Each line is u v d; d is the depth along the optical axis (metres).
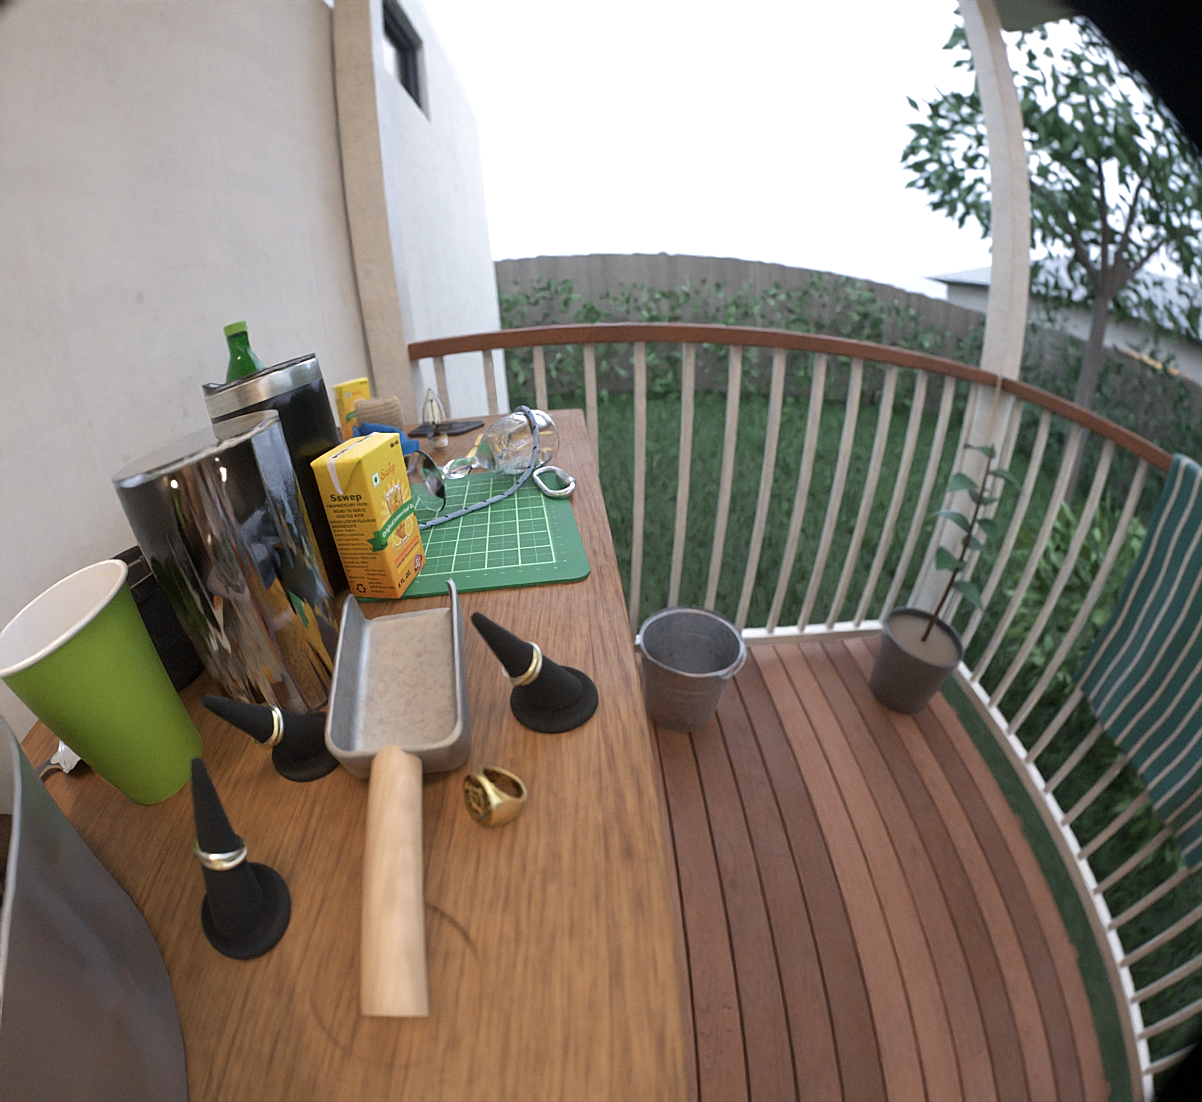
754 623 1.630
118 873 0.141
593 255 4.548
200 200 0.353
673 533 2.252
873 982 0.568
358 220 0.736
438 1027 0.108
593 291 4.811
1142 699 0.383
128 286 0.294
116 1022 0.060
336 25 0.427
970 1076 0.295
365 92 0.552
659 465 3.033
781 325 4.533
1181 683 0.280
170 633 0.234
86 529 0.299
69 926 0.065
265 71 0.348
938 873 0.710
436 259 1.451
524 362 4.943
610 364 5.346
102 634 0.140
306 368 0.256
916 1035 0.435
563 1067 0.096
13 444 0.207
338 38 0.452
